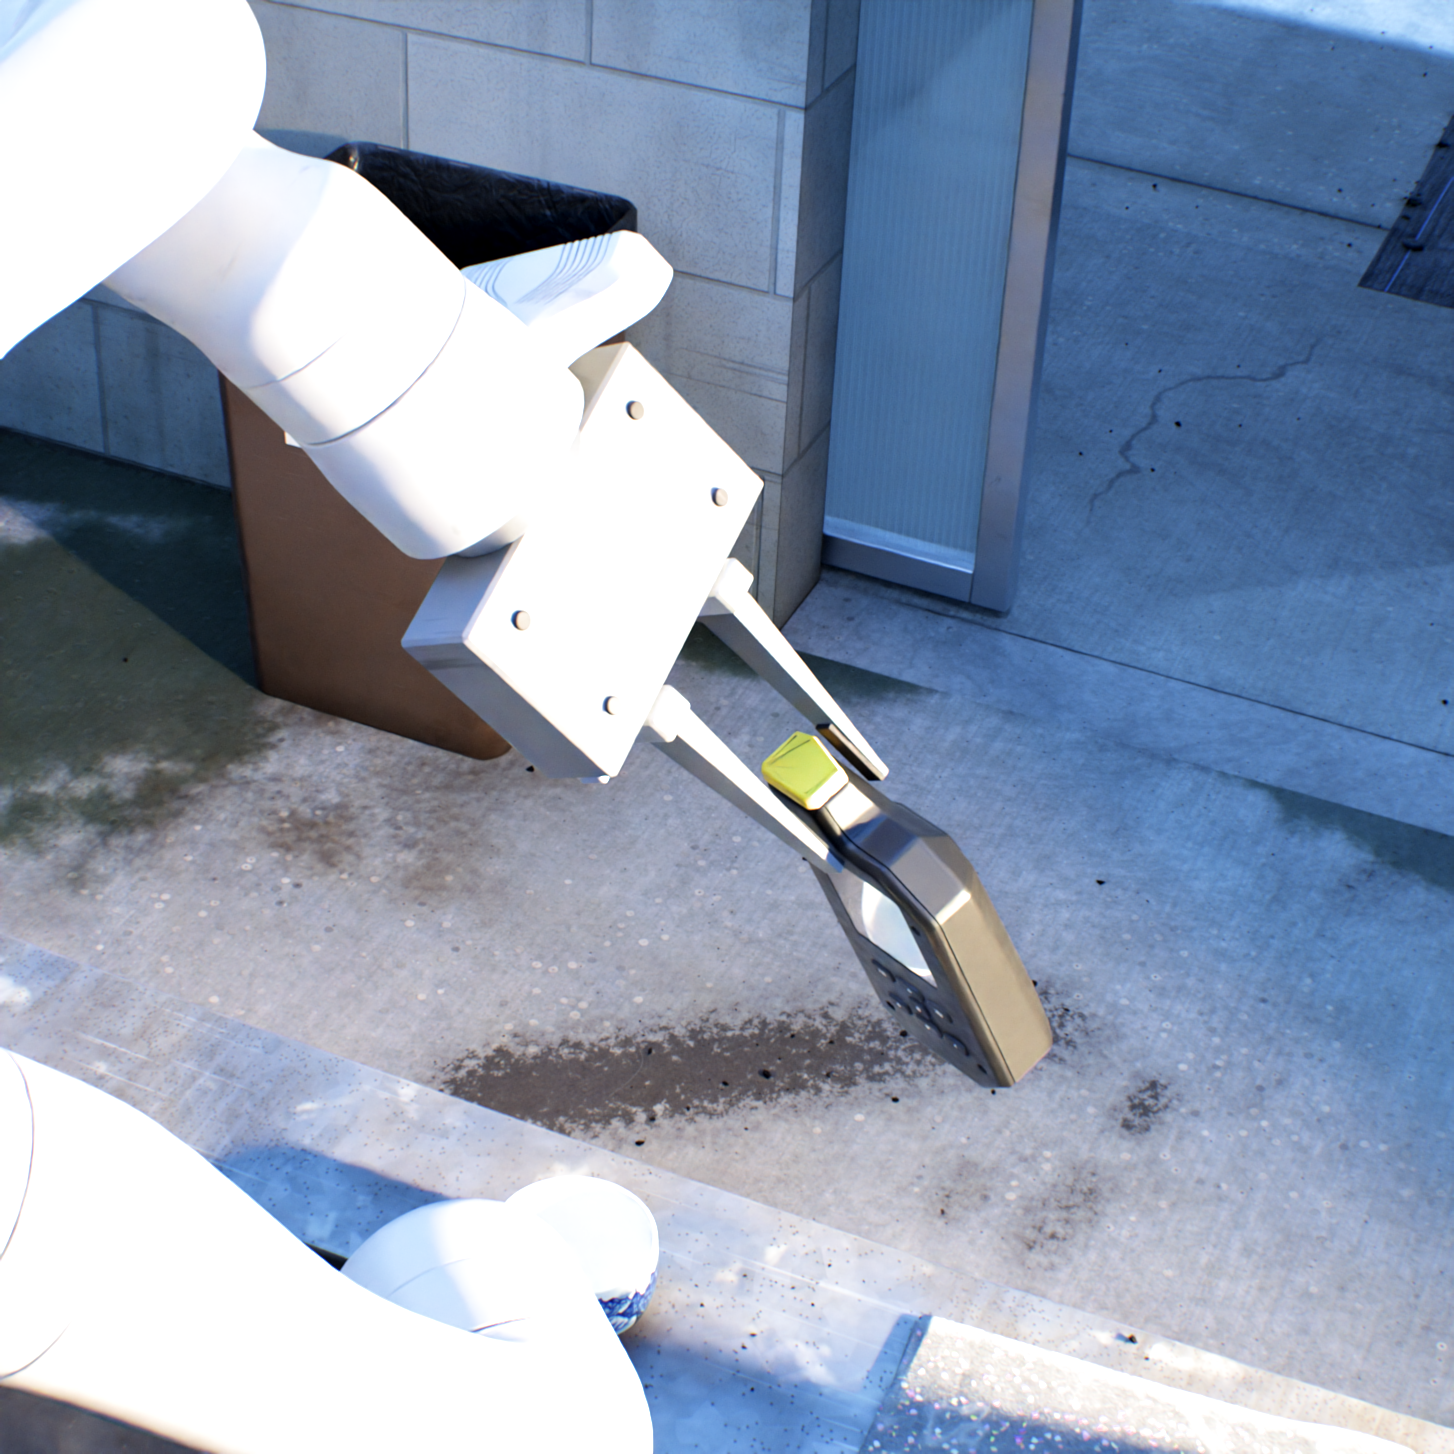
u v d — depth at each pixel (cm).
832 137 298.9
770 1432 127.2
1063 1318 133.5
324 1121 142.6
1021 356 312.5
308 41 309.2
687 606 88.7
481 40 299.9
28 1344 74.6
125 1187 76.0
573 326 84.6
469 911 286.3
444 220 305.8
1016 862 296.3
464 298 81.1
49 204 71.3
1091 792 306.7
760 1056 270.4
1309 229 426.1
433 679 302.5
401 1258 90.2
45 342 350.4
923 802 304.1
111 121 71.3
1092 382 382.5
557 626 85.0
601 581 86.3
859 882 95.9
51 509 345.9
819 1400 128.8
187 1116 142.4
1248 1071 270.9
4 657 319.5
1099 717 318.6
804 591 334.6
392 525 82.9
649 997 276.7
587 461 86.0
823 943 284.4
